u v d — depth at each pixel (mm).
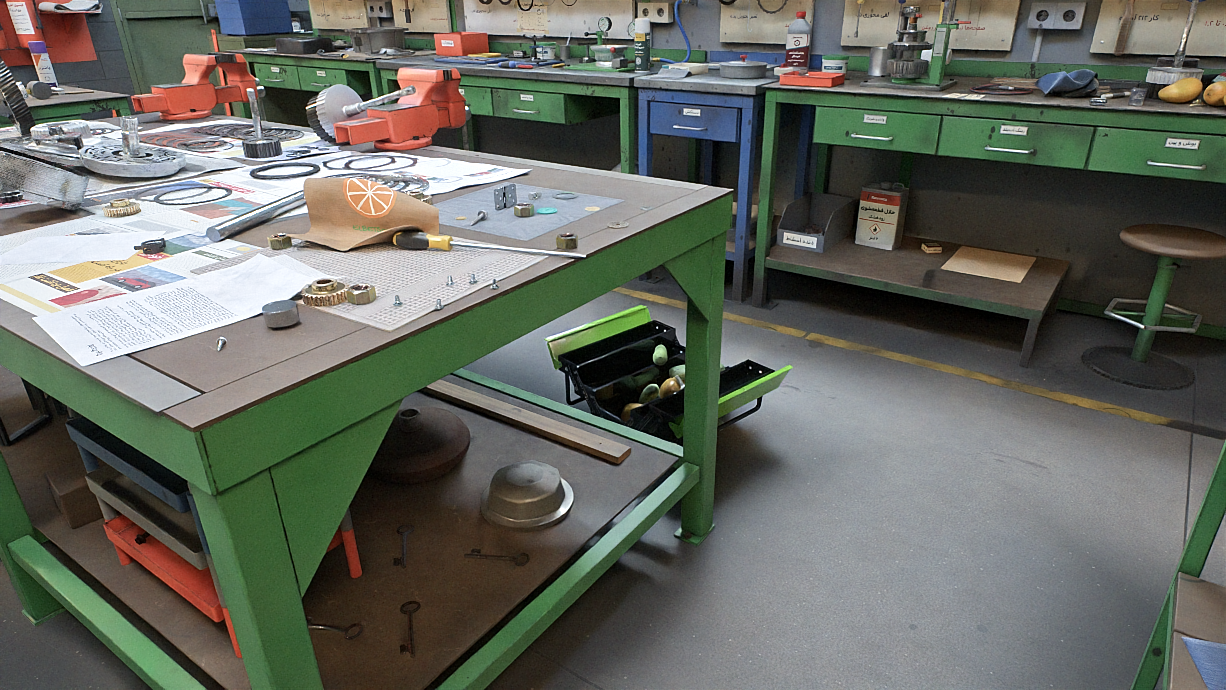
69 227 1360
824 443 2257
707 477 1811
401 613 1372
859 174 3390
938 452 2207
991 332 2949
